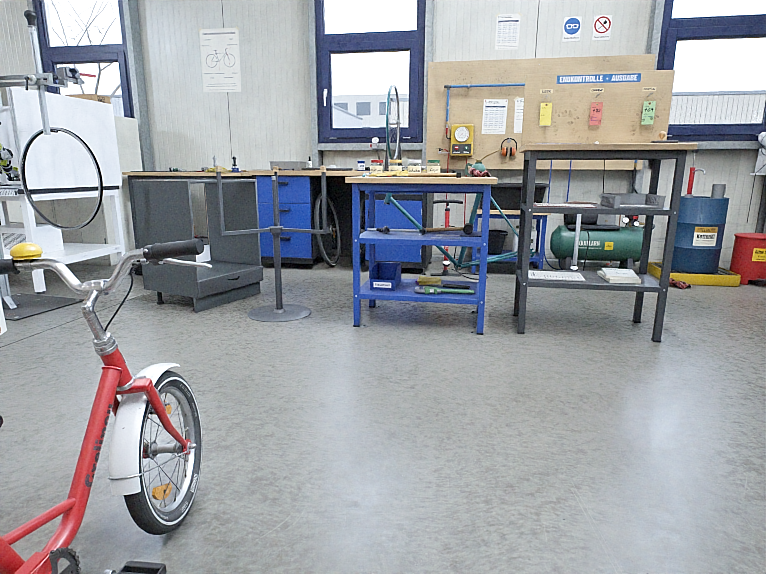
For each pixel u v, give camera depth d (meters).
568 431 1.747
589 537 1.242
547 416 1.852
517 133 4.502
